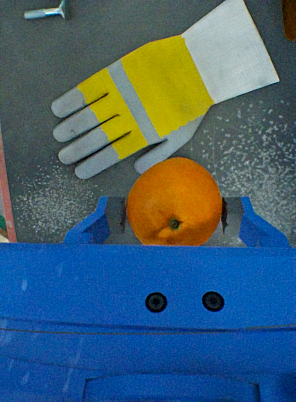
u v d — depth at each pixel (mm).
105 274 115
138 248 125
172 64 299
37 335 99
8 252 126
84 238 141
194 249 124
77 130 335
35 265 120
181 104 314
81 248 127
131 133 329
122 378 75
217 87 305
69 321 100
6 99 334
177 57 296
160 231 150
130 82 310
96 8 292
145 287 110
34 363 88
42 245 130
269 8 280
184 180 149
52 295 109
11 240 413
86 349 95
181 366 89
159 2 286
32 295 109
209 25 284
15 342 96
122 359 92
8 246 130
